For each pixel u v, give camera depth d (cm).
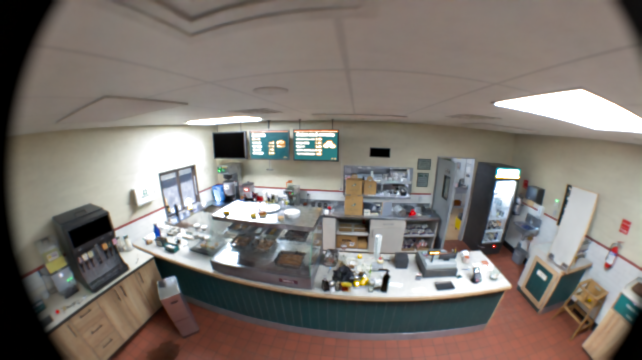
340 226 402.2
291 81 85.0
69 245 88.7
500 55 38.2
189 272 204.1
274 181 434.8
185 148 337.3
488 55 40.2
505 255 334.5
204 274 200.2
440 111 167.4
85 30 15.3
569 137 207.4
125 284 143.1
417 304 177.2
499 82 59.5
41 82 19.4
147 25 22.7
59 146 103.6
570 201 165.3
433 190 402.6
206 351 153.8
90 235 113.8
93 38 18.8
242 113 207.9
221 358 150.5
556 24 18.2
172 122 251.0
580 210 146.8
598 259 131.7
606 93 31.7
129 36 24.4
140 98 76.3
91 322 84.0
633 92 20.7
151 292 178.7
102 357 76.4
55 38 11.4
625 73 16.9
